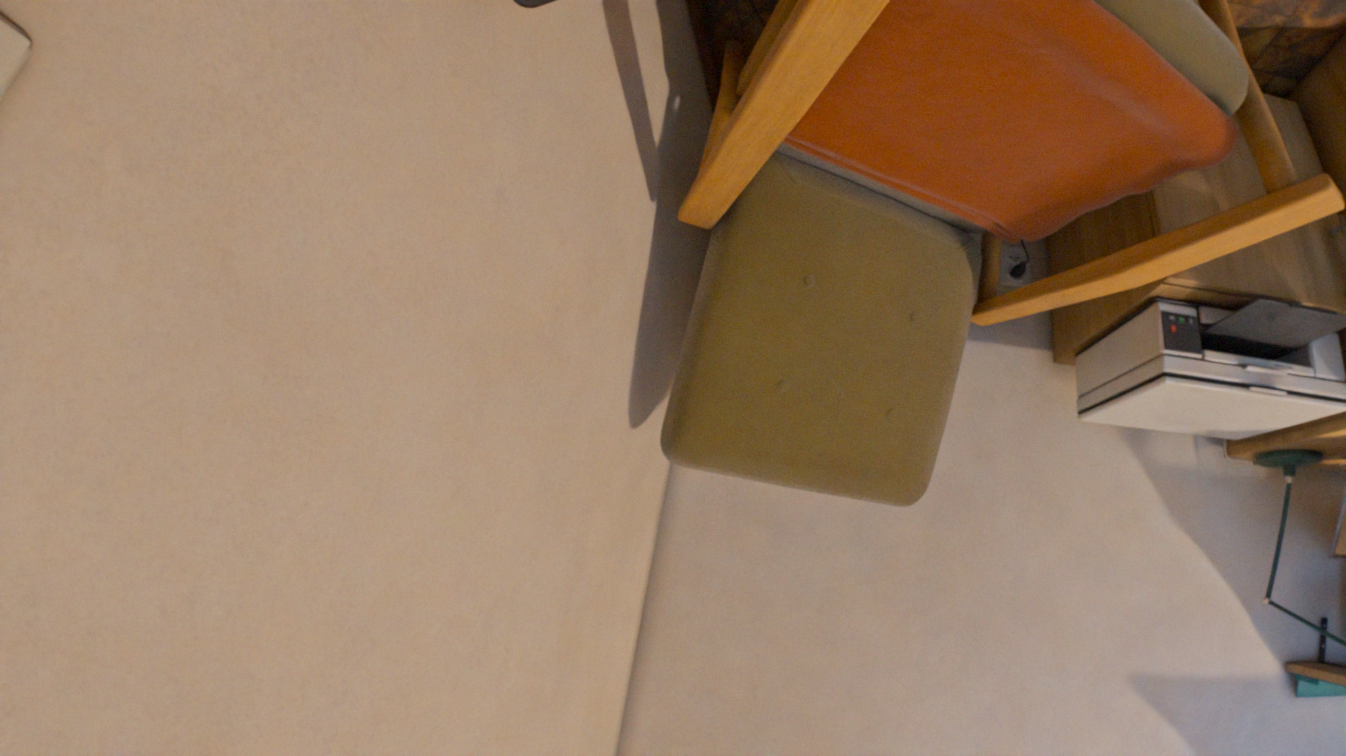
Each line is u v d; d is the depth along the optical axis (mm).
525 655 618
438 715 446
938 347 902
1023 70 497
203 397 228
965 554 1024
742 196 812
